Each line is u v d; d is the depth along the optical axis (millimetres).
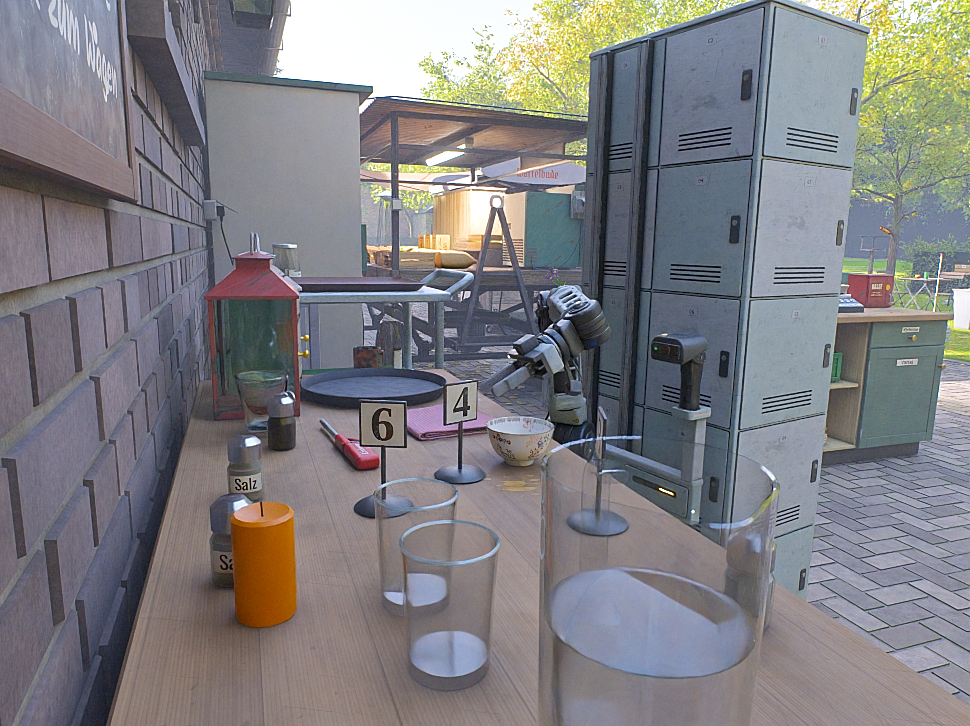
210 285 3044
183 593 605
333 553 688
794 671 508
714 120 1515
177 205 1580
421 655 521
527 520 778
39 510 435
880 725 452
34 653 419
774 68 1414
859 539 2890
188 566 655
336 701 467
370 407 786
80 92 520
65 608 481
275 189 2983
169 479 1144
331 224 3090
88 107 546
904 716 461
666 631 345
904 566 2657
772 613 562
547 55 48066
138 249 914
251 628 552
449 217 6795
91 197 669
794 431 1669
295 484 879
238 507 608
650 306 1727
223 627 553
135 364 840
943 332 3914
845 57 1541
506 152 4742
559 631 335
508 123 4705
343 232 3114
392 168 4491
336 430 1132
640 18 47733
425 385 1463
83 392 569
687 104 1573
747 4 1422
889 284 4170
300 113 2964
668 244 1656
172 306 1337
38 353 453
